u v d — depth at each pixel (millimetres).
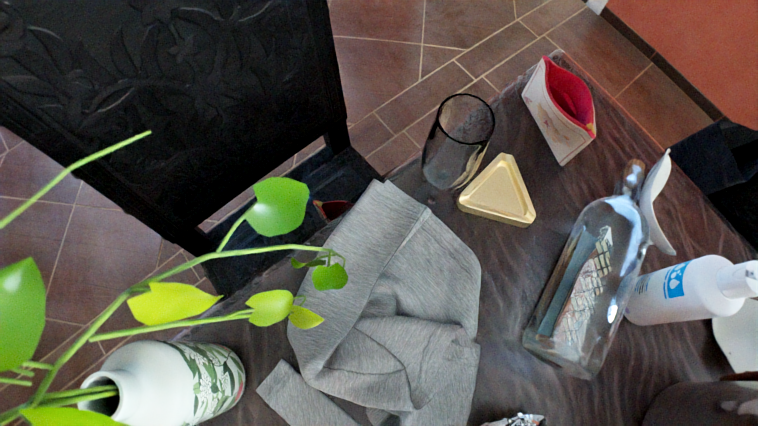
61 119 396
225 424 439
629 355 484
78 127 418
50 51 340
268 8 489
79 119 412
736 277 333
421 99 1501
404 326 461
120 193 540
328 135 835
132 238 1278
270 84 598
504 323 494
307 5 531
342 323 451
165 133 522
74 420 158
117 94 426
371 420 446
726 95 1449
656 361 482
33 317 139
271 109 643
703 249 538
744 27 1257
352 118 1461
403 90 1511
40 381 1106
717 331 492
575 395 466
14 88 341
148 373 277
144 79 438
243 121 617
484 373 473
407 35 1604
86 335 168
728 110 1478
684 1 1366
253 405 449
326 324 443
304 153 1407
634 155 584
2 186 1316
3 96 339
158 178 574
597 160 577
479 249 524
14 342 136
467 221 536
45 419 153
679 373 478
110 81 407
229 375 396
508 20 1666
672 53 1539
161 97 474
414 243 518
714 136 635
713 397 369
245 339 474
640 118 1536
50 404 181
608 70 1609
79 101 397
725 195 752
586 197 556
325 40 610
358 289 481
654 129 1522
